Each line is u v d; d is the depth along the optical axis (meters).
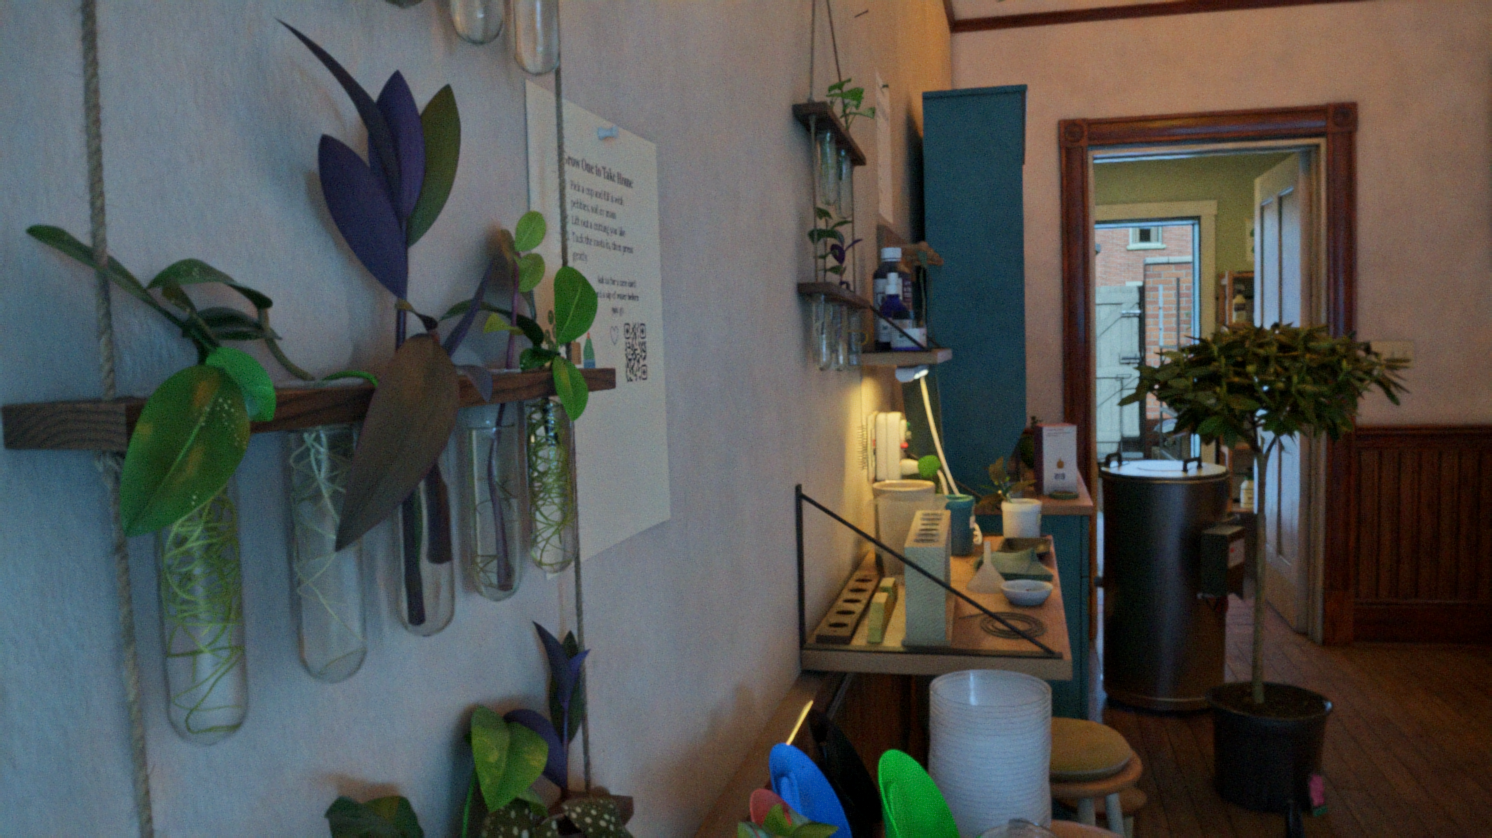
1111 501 3.756
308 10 0.408
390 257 0.420
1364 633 4.366
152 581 0.331
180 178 0.344
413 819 0.439
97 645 0.310
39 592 0.291
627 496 0.741
